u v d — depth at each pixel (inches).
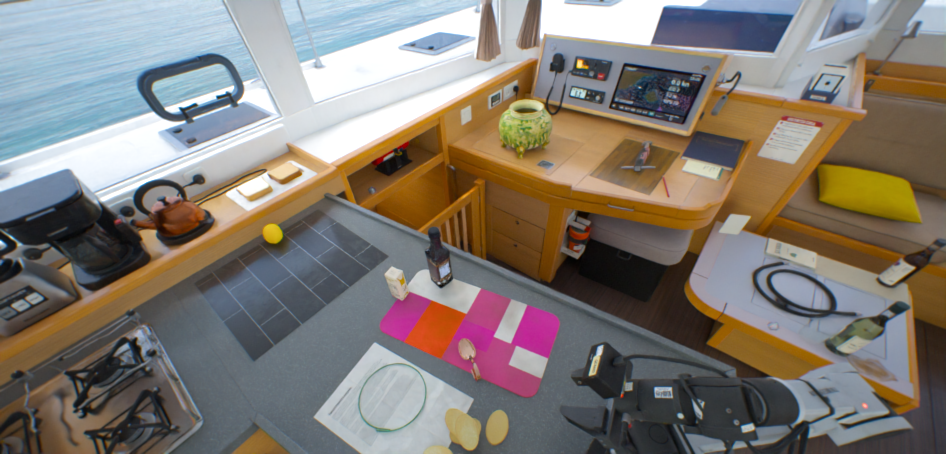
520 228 74.27
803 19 57.18
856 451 54.20
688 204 54.16
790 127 60.20
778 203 68.01
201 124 70.71
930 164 68.91
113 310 38.12
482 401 29.32
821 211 69.61
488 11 72.93
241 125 68.90
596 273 79.54
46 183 36.37
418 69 72.50
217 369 33.22
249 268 42.91
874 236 65.70
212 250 43.57
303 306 37.99
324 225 48.05
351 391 30.73
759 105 61.27
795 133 60.24
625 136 71.00
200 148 52.39
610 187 58.77
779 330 53.79
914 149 69.40
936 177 69.19
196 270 43.11
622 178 60.33
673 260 64.21
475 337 33.65
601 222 69.29
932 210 67.64
